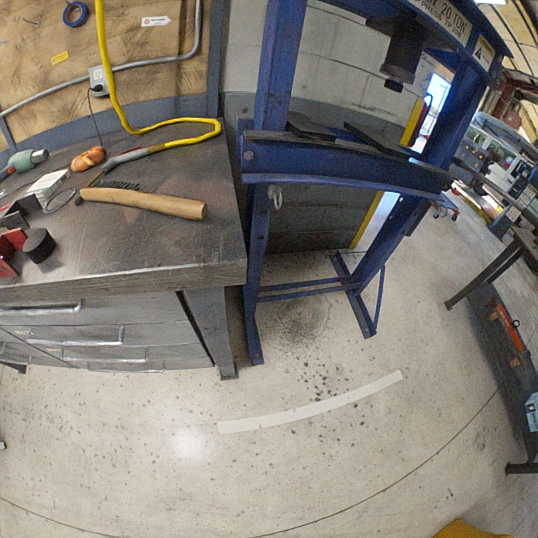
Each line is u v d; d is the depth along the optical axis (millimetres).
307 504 555
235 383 928
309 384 960
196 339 488
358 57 526
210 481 600
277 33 232
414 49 246
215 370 955
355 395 929
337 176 533
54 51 224
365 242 1679
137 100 513
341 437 785
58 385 686
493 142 3073
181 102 572
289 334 1125
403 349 1110
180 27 348
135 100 510
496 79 2345
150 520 401
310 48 500
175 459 640
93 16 201
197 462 652
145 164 381
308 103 699
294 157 468
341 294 1325
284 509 537
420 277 1519
